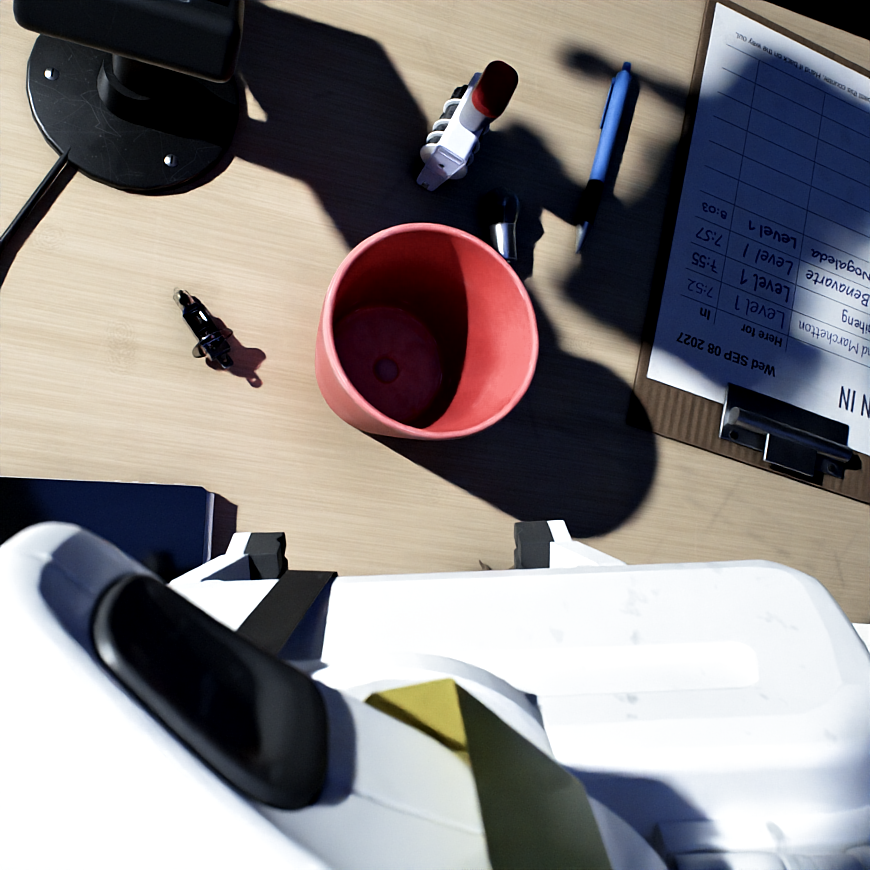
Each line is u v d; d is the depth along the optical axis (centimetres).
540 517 55.6
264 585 22.2
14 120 48.5
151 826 9.2
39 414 47.0
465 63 58.0
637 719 17.0
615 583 21.8
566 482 56.5
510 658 19.3
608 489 57.4
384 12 56.6
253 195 52.3
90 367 48.1
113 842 9.3
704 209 62.2
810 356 63.6
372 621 20.5
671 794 16.3
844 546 62.9
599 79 61.3
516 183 58.1
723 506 60.1
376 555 51.9
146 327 49.3
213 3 35.1
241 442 50.2
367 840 9.8
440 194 56.2
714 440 60.1
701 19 64.9
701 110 63.2
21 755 9.3
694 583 21.7
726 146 63.6
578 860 10.8
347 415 48.0
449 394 52.4
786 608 20.6
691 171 62.3
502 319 48.1
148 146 49.8
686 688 18.3
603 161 59.3
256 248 51.9
